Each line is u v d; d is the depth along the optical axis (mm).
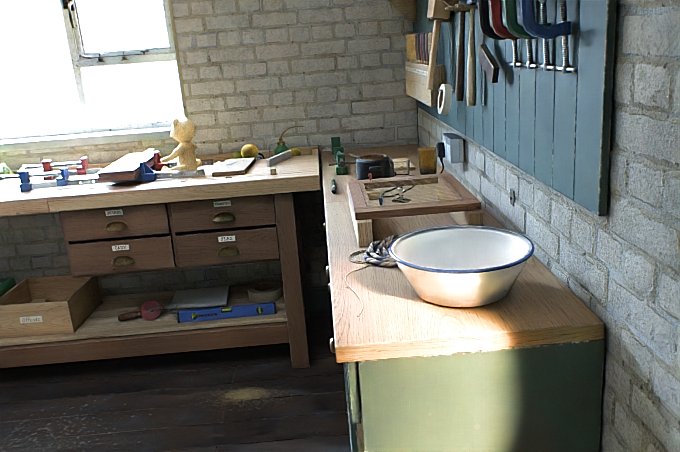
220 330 2793
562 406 1189
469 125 1992
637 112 978
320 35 3030
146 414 2564
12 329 2827
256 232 2643
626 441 1108
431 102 2323
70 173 2877
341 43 3047
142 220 2606
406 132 3184
